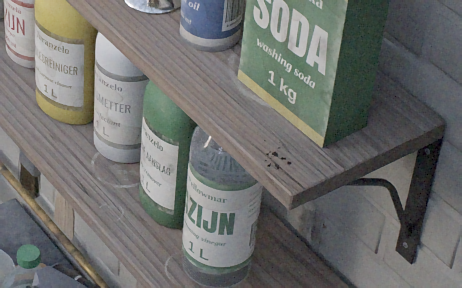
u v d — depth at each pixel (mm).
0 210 2427
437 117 1348
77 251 2259
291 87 1320
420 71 1363
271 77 1343
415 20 1341
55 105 1809
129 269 1642
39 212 2330
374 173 1490
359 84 1287
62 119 1818
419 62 1363
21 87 1883
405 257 1485
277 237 1661
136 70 1659
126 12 1484
